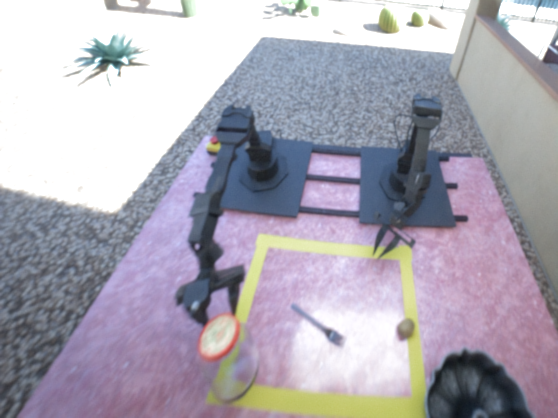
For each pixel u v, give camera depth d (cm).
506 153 189.5
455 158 120.8
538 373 55.3
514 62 192.2
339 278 74.8
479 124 240.1
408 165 97.1
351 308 67.9
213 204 57.4
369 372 55.9
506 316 66.5
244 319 63.4
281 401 50.3
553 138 142.4
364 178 106.0
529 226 151.1
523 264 79.2
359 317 66.1
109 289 64.6
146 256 73.7
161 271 70.8
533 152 158.7
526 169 163.3
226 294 68.1
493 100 219.0
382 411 49.9
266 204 92.3
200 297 42.2
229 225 86.1
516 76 187.9
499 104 208.4
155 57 286.3
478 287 73.4
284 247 81.7
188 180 99.8
